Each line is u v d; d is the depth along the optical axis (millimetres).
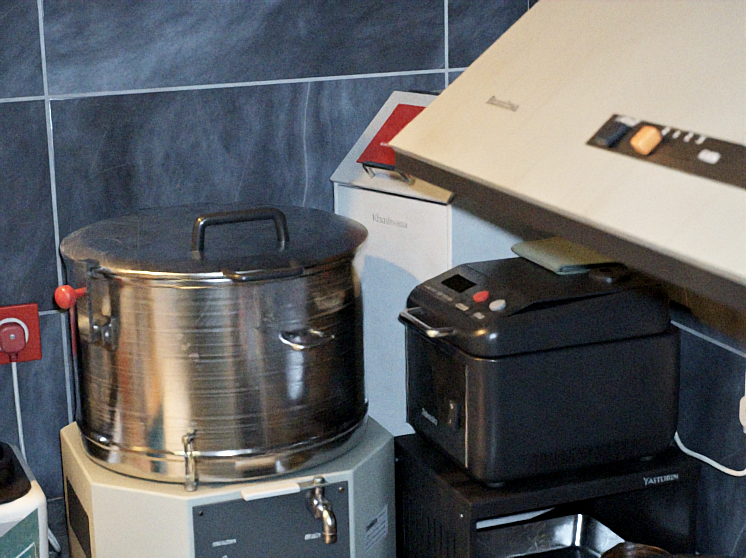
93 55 2081
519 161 1206
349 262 1845
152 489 1798
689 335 1984
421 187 2010
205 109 2157
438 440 1879
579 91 1231
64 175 2104
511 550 2045
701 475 1995
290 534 1831
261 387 1786
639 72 1187
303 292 1787
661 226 999
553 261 1906
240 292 1750
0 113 2053
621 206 1052
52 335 2150
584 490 1832
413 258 2045
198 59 2137
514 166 1205
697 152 1033
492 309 1787
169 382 1777
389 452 1952
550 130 1212
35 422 2169
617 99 1177
